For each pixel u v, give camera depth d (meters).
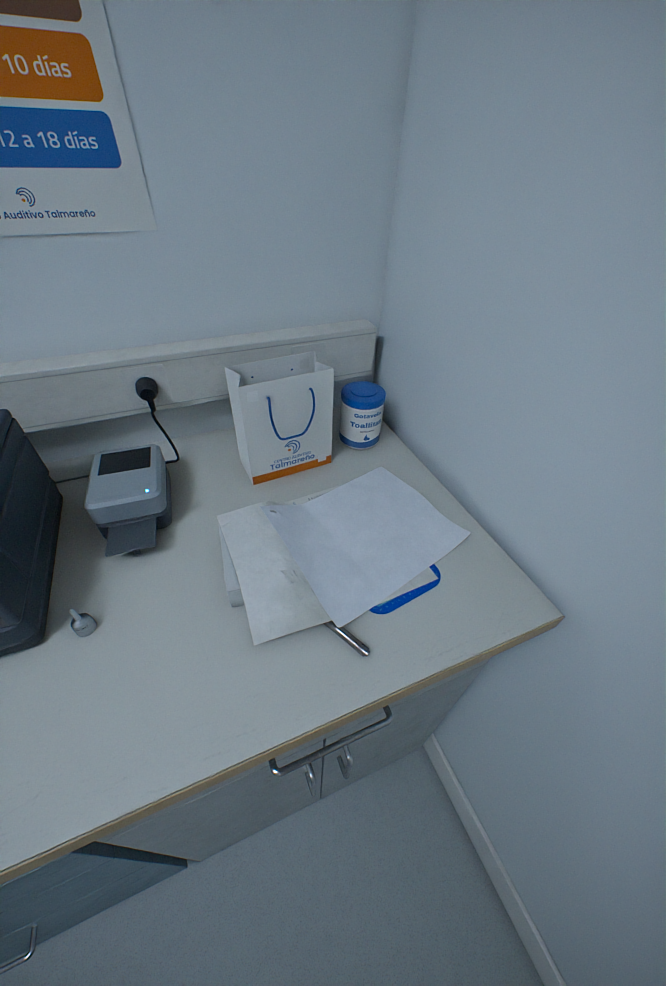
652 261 0.346
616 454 0.419
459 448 0.668
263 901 0.922
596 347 0.410
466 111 0.487
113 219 0.540
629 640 0.460
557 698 0.597
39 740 0.401
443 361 0.649
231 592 0.492
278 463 0.691
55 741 0.400
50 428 0.646
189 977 0.836
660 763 0.462
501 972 0.853
